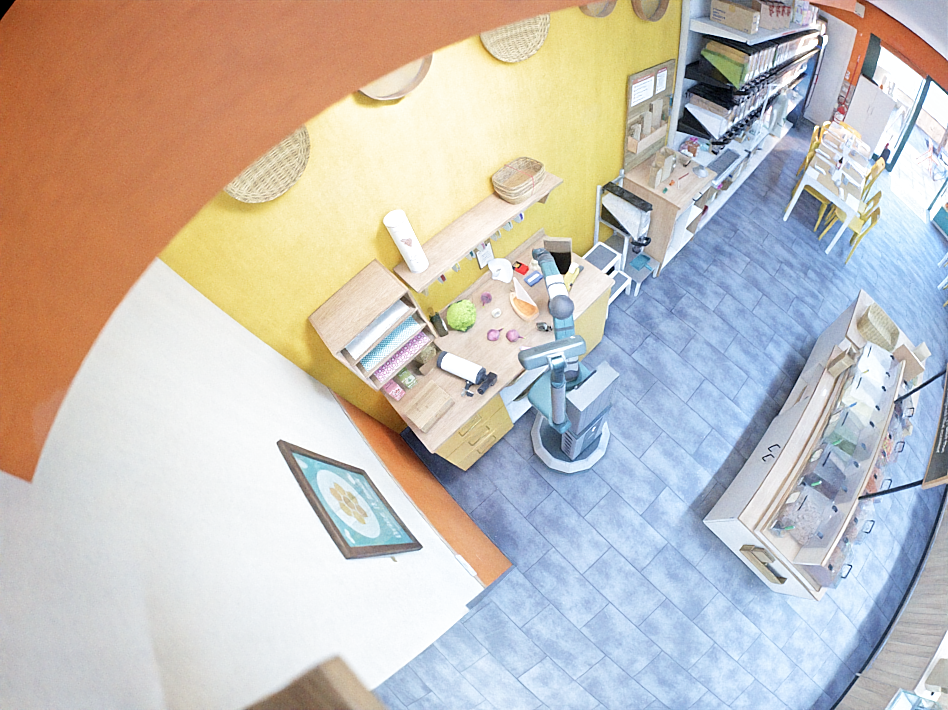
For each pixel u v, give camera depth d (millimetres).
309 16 165
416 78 1096
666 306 3041
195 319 929
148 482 383
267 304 1370
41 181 89
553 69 1457
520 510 2614
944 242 2530
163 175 176
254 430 852
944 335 2147
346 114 1055
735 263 3086
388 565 928
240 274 1189
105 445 332
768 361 2661
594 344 2854
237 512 551
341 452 1368
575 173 2209
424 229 1726
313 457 1041
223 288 1166
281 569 539
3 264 85
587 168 2253
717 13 1445
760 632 1836
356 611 623
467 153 1558
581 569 2364
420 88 1159
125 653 161
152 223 192
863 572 1715
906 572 1500
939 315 2250
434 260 1725
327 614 541
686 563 2220
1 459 121
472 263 2164
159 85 126
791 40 1692
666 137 2643
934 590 1015
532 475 2702
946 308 2233
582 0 283
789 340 2684
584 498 2565
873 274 2703
